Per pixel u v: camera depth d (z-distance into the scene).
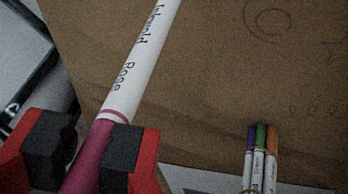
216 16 0.305
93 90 0.456
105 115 0.105
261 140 0.369
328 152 0.386
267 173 0.341
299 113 0.357
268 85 0.343
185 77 0.376
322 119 0.352
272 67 0.325
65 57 0.441
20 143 0.086
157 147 0.089
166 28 0.152
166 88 0.401
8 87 0.595
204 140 0.452
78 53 0.410
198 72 0.363
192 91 0.389
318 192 0.450
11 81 0.604
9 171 0.082
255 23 0.296
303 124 0.367
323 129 0.362
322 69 0.307
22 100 0.581
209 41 0.328
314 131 0.369
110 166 0.082
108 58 0.398
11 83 0.602
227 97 0.376
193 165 0.511
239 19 0.299
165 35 0.150
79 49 0.404
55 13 0.374
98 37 0.378
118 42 0.372
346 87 0.312
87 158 0.091
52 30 0.419
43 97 0.641
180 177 0.552
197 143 0.463
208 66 0.352
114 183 0.085
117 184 0.085
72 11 0.363
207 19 0.311
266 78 0.337
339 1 0.257
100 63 0.409
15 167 0.083
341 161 0.390
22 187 0.088
